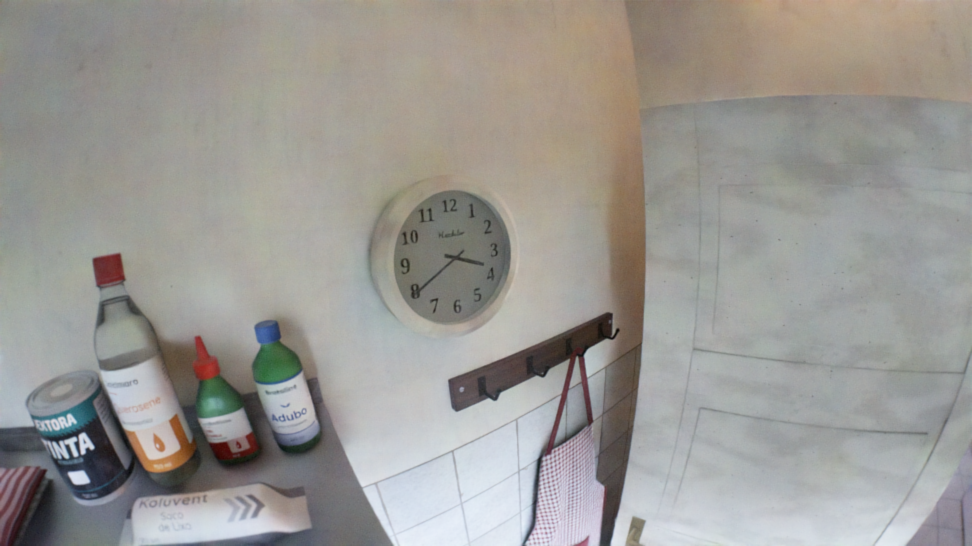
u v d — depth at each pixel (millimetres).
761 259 494
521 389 640
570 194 680
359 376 449
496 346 594
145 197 271
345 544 196
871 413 335
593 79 709
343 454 311
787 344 471
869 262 352
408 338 493
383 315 468
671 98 758
